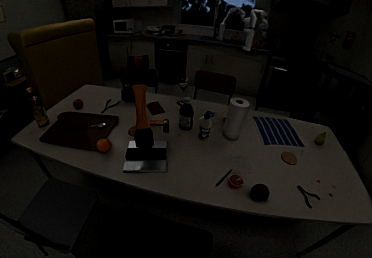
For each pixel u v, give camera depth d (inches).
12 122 64.77
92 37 67.79
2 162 59.06
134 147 34.56
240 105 34.44
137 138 29.88
